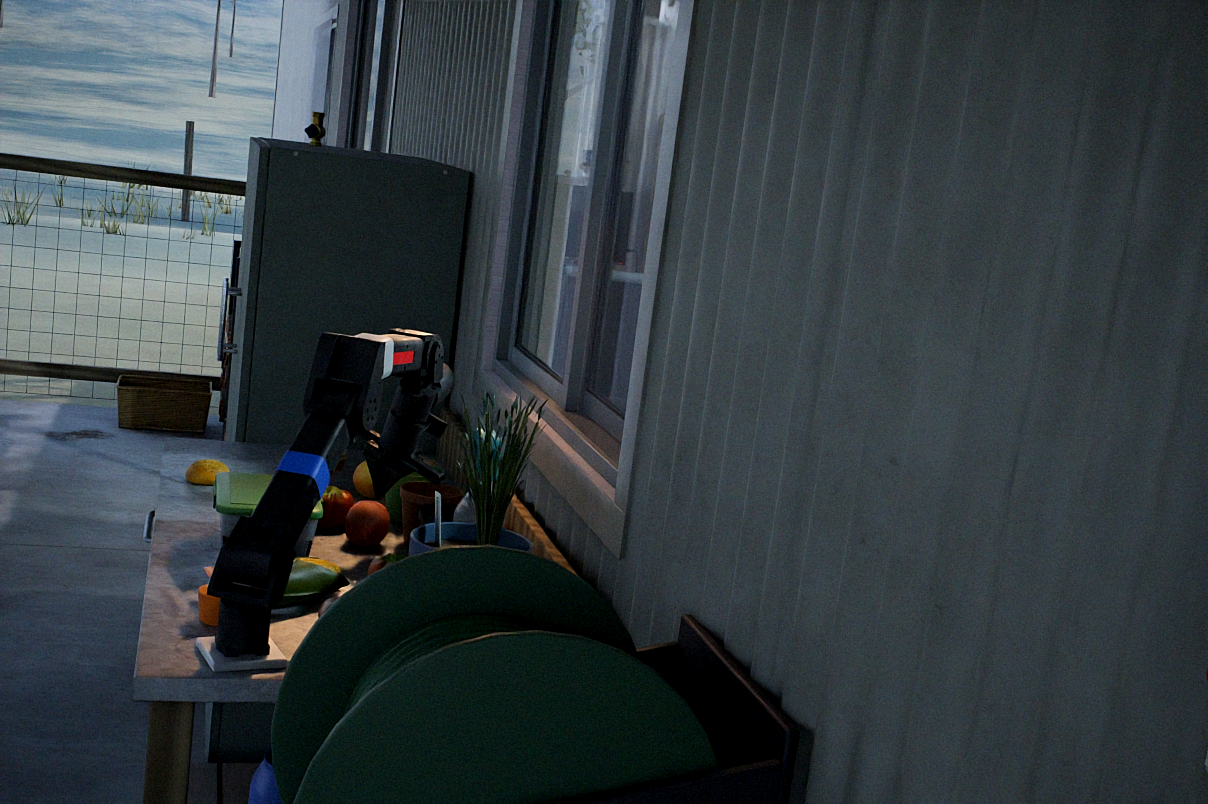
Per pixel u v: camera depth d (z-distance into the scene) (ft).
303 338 9.725
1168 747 2.676
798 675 4.200
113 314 33.050
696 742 4.102
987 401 3.326
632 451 5.822
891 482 3.812
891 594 3.675
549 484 7.276
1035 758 3.010
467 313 9.593
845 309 4.050
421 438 10.082
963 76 3.619
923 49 3.836
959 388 3.519
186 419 22.128
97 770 10.946
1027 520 3.130
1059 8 3.171
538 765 3.983
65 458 19.768
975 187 3.469
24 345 27.874
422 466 7.240
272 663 5.673
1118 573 2.863
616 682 3.997
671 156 5.624
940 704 3.442
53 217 53.689
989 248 3.443
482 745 3.926
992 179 3.438
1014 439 3.277
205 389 23.002
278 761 4.609
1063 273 3.053
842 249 4.194
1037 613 3.124
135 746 11.429
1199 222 2.723
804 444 4.309
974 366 3.367
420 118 12.430
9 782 10.581
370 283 9.772
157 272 41.682
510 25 9.011
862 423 4.013
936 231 3.689
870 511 3.858
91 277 38.752
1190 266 2.738
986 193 3.451
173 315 34.091
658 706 4.046
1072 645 2.934
